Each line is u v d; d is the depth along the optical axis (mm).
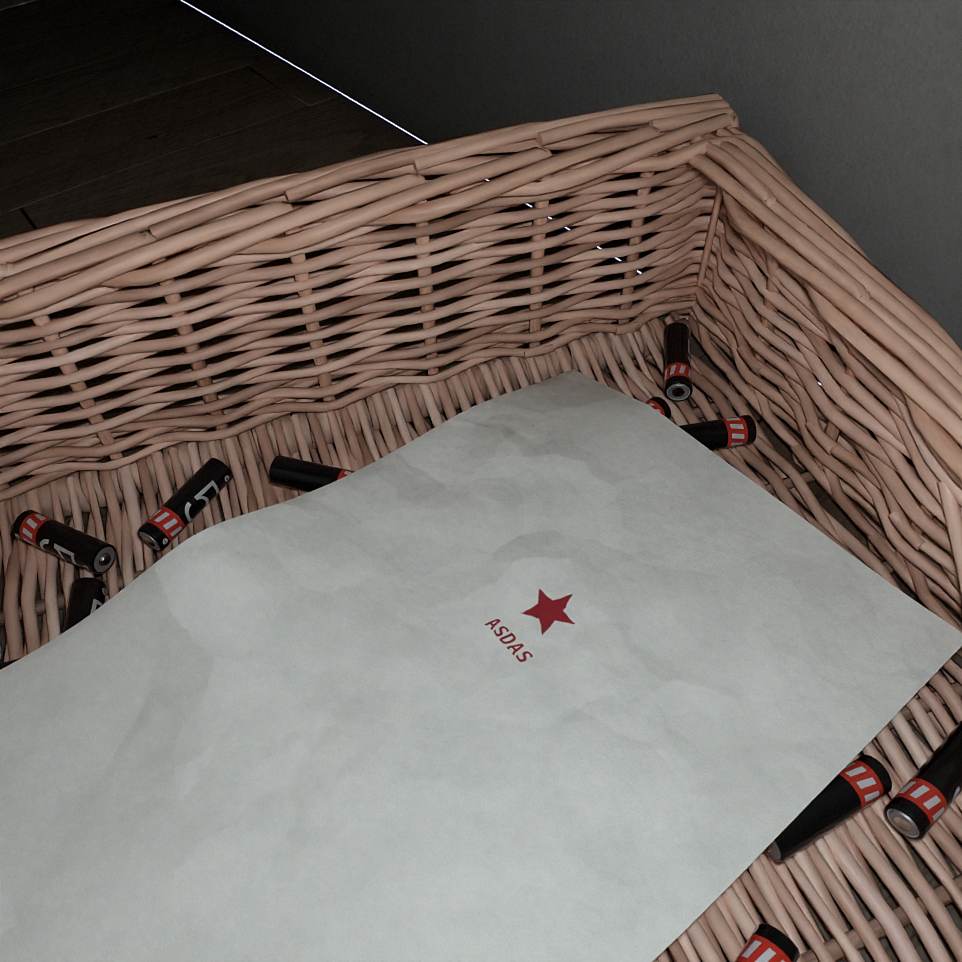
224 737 281
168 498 382
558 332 422
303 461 371
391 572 327
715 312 427
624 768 269
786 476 389
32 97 750
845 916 265
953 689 301
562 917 238
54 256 300
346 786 268
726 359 446
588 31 453
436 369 414
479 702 287
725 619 306
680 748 274
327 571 325
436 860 251
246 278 337
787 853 253
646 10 414
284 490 386
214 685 292
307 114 695
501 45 518
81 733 285
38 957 235
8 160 662
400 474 361
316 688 293
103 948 237
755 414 428
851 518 359
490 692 289
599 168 341
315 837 257
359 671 297
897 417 321
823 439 362
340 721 284
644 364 436
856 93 346
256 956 235
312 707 288
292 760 275
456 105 591
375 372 403
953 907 265
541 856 251
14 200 615
